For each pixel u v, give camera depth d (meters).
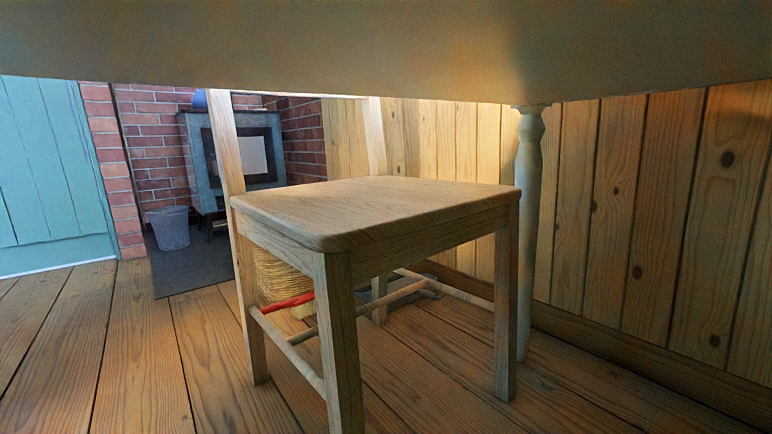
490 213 0.583
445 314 1.062
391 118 1.327
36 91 1.448
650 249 0.704
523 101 0.612
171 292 1.282
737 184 0.586
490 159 0.990
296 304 1.049
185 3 0.137
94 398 0.763
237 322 1.059
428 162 1.202
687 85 0.466
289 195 0.626
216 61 0.232
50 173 1.507
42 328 1.071
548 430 0.629
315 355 0.881
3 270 1.509
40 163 1.484
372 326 1.009
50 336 1.023
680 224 0.657
